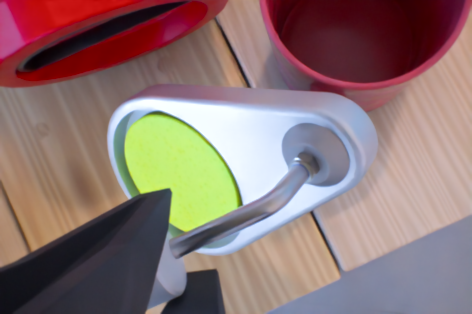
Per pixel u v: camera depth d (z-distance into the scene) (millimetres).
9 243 300
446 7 204
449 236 342
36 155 301
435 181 269
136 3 182
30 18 177
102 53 279
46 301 59
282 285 278
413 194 270
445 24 201
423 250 344
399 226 270
